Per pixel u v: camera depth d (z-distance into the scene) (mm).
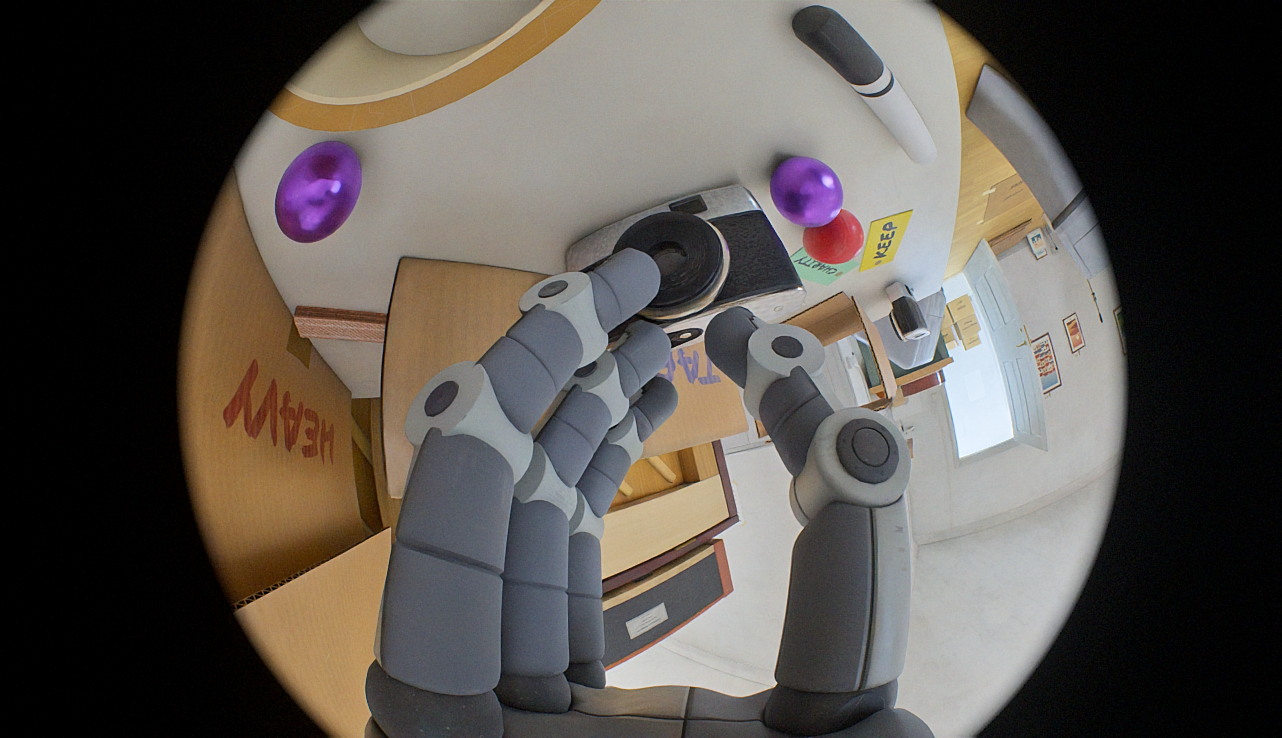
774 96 80
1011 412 1424
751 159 121
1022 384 1154
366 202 72
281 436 76
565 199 129
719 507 664
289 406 90
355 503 193
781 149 113
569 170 111
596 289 77
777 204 129
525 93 64
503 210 122
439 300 129
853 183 136
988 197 700
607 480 106
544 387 64
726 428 263
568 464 80
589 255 151
